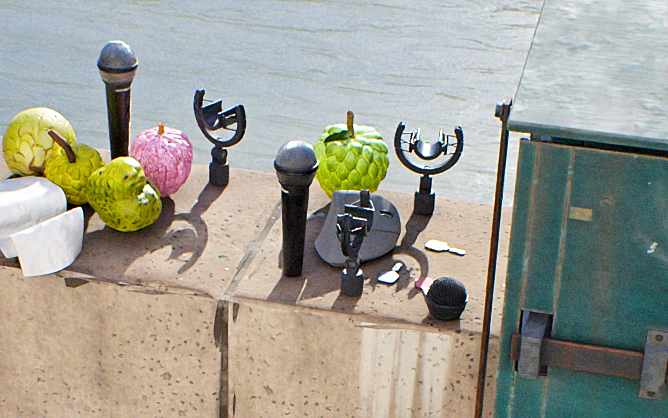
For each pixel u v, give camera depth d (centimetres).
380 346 239.2
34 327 250.9
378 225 249.6
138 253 249.9
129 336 247.8
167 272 246.0
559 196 199.9
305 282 244.6
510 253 204.5
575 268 203.5
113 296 245.4
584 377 209.7
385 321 237.9
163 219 257.9
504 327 209.1
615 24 206.9
